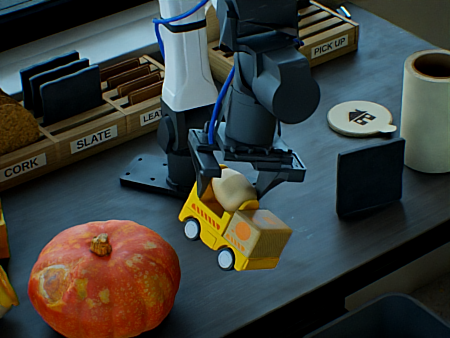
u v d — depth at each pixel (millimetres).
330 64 1986
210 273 1531
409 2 2343
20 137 1714
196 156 1389
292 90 1249
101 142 1772
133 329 1390
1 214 1564
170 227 1617
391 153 1602
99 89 1791
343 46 2004
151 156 1746
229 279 1520
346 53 2017
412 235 1586
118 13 2067
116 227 1450
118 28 2019
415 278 2792
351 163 1584
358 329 2239
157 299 1390
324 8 2057
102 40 1984
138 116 1794
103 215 1644
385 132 1786
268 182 1403
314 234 1594
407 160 1718
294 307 1488
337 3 2219
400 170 1624
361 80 1938
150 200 1671
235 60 1325
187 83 1560
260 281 1515
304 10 2055
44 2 1997
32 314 1473
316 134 1804
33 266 1553
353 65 1981
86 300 1368
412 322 2253
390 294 2252
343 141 1785
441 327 2186
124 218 1637
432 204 1644
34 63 1924
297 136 1801
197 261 1553
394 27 2093
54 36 2002
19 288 1516
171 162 1656
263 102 1271
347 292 1553
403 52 2015
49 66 1791
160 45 1588
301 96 1257
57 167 1742
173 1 1506
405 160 1723
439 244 1636
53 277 1392
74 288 1372
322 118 1842
